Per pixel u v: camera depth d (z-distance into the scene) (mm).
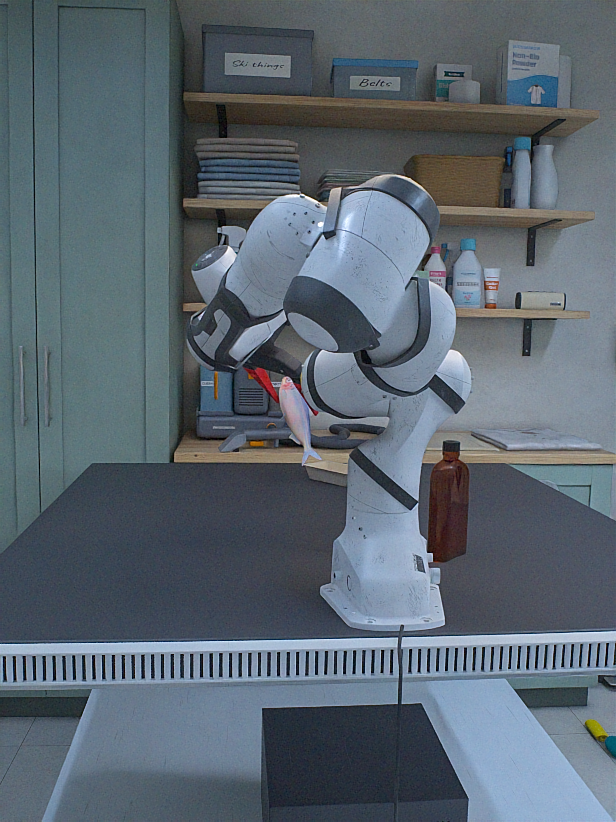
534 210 2606
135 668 986
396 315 873
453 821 1381
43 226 2267
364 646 1012
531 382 2962
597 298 2944
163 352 2335
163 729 2006
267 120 2715
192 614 1105
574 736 2441
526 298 2752
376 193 848
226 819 1640
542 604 1166
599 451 2509
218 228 2610
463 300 2755
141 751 1898
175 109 2435
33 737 2382
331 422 2924
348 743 1560
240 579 1261
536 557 1406
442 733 2009
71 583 1224
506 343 2938
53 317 2299
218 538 1499
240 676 1004
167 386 2347
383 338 895
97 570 1292
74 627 1048
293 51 2518
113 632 1034
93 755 1874
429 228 854
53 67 2218
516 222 2747
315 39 2761
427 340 878
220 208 2543
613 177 2895
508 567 1345
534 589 1233
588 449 2521
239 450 2414
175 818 1639
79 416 2346
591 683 2560
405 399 1123
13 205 2254
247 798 1716
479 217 2642
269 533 1541
